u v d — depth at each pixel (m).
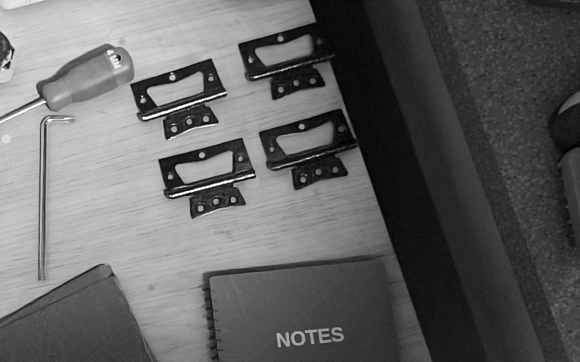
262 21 0.877
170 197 0.841
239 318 0.821
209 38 0.874
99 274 0.834
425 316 1.111
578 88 0.868
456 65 0.880
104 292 0.830
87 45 0.872
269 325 0.820
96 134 0.859
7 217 0.846
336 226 0.846
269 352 0.816
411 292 1.133
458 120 0.905
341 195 0.851
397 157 1.066
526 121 0.863
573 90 0.868
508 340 0.927
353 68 1.120
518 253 0.863
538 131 0.861
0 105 0.863
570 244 0.845
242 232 0.845
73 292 0.831
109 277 0.832
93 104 0.863
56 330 0.825
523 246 0.851
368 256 0.842
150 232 0.844
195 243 0.843
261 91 0.866
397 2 0.962
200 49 0.872
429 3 0.898
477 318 0.980
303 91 0.866
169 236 0.844
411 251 1.099
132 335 0.824
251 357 0.815
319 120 0.860
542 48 0.874
